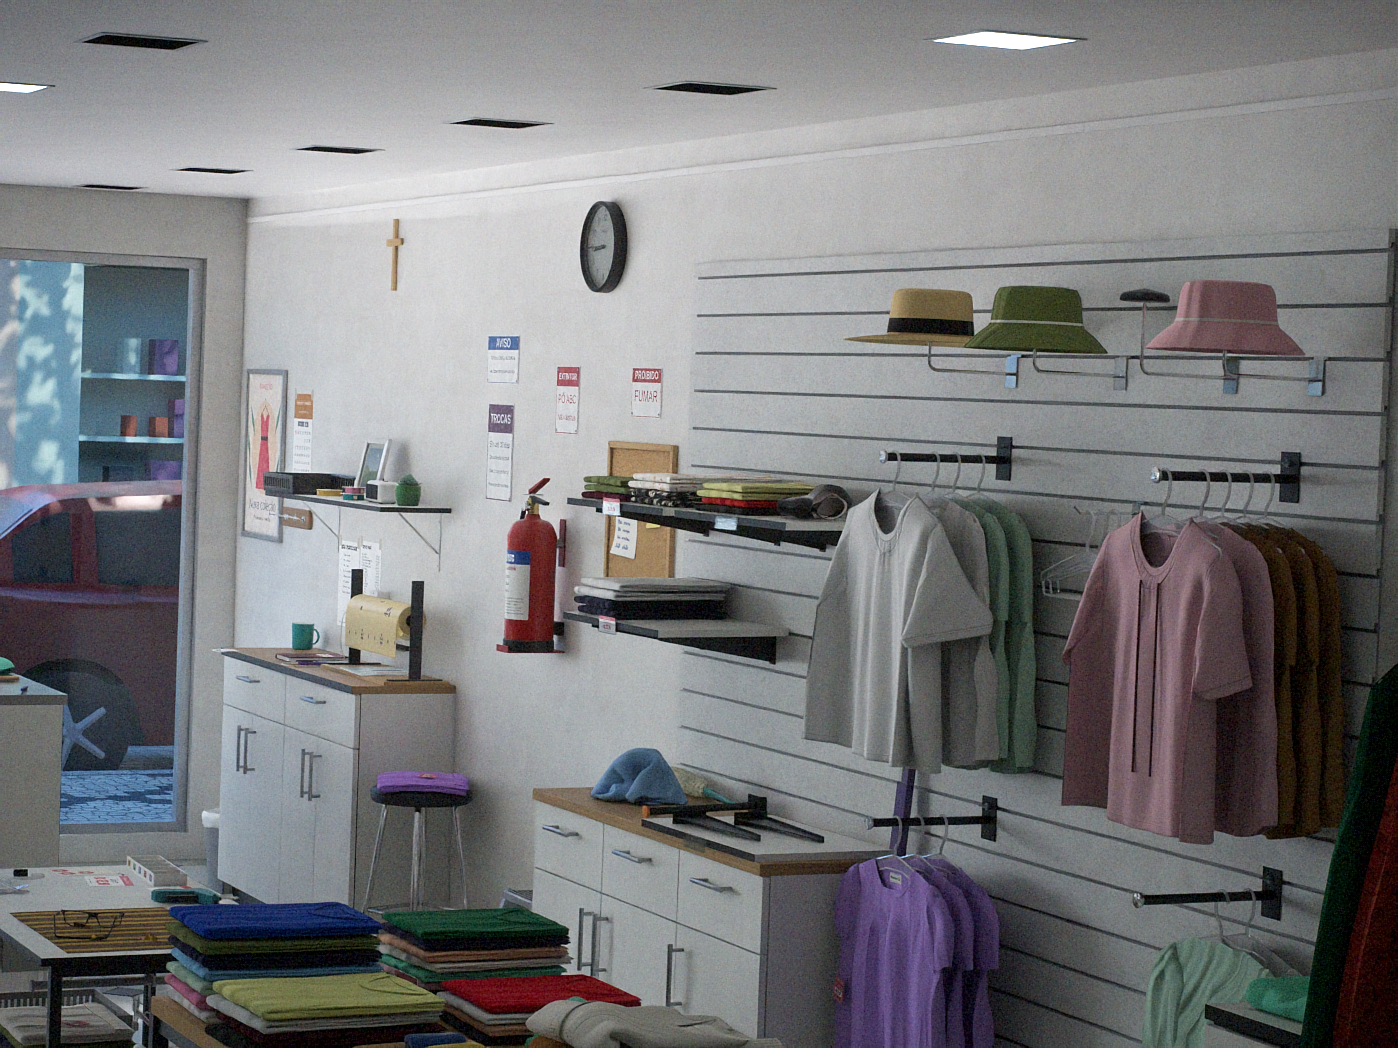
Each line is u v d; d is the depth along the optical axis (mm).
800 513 7422
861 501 7725
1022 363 7060
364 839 10096
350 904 10089
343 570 11214
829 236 7944
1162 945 6521
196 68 7178
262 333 12111
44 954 6672
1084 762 6248
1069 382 6883
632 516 8413
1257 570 5887
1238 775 5943
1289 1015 5324
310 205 11621
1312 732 5902
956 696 6888
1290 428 6158
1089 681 6237
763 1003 7264
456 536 10229
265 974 5491
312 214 11564
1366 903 3178
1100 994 6728
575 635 9343
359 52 6698
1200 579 5887
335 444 11320
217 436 12311
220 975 5469
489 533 9972
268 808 10838
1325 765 5926
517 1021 5384
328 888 10259
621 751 9030
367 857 10103
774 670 8161
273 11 6011
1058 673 6901
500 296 9925
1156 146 6631
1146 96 6669
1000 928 7101
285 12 6020
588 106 7767
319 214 11492
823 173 7980
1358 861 3224
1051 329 6505
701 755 8509
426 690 10160
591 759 9221
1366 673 5930
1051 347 6468
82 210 12048
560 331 9487
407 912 5839
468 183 10191
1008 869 7074
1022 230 7109
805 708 7215
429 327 10486
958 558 6917
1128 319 6678
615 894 7987
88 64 7179
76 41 6660
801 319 8030
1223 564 5857
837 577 7197
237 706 11176
